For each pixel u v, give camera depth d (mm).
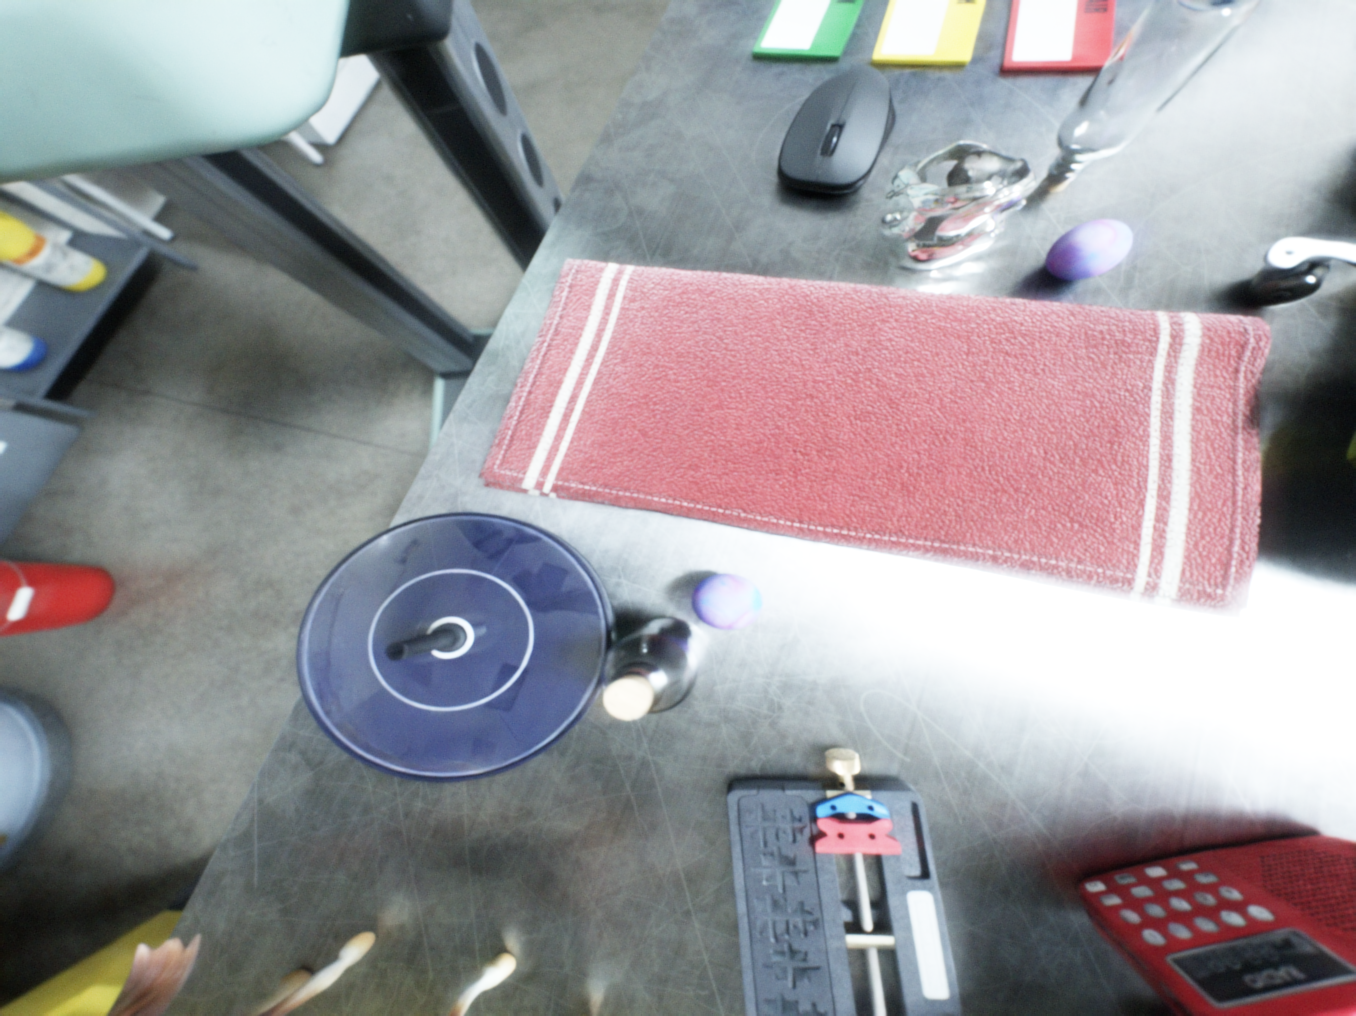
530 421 277
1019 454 241
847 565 246
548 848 230
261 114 245
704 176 320
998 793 213
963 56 313
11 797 1118
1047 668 223
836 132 278
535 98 1596
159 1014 187
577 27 1658
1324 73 283
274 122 251
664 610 251
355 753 210
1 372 1388
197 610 1272
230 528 1323
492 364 303
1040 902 202
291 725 260
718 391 268
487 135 474
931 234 288
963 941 202
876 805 204
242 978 232
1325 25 291
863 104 274
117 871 1126
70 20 195
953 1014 187
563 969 217
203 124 242
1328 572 219
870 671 232
